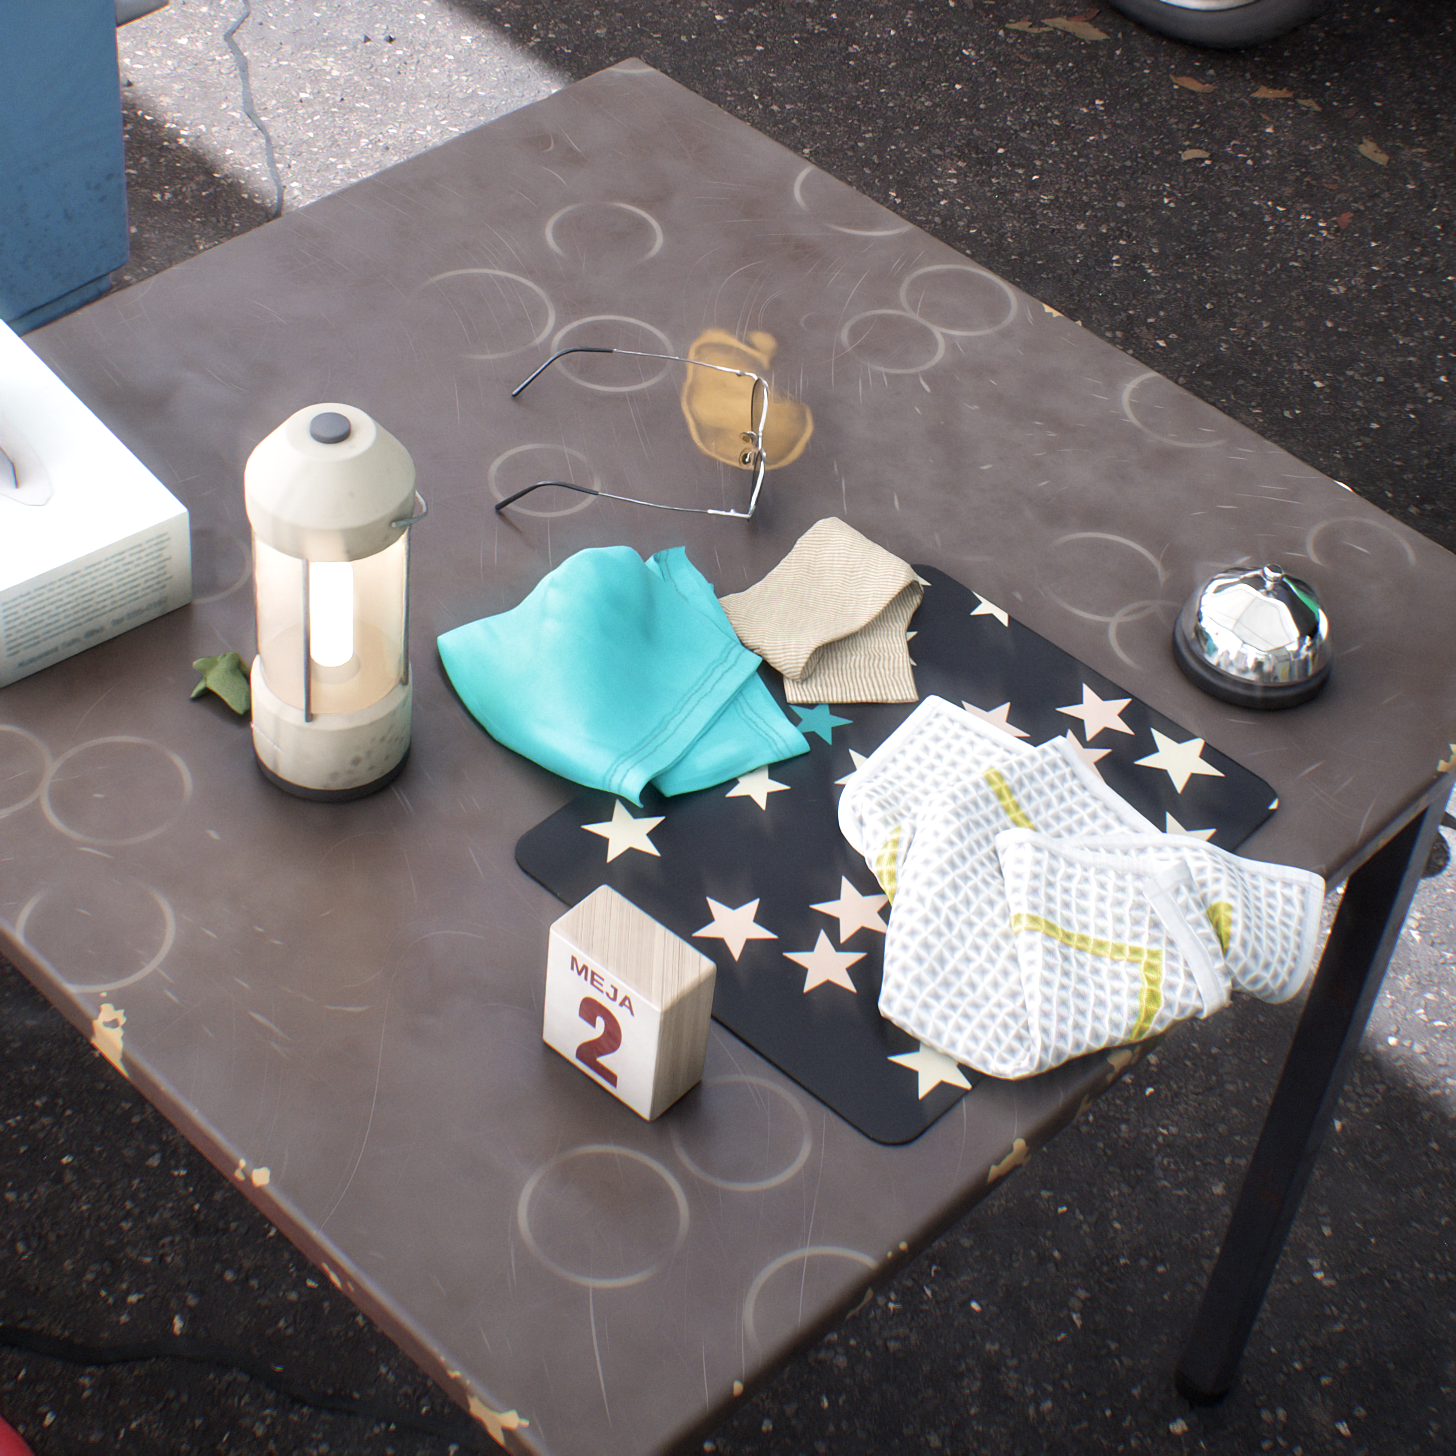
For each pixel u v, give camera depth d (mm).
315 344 1602
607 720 1350
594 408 1580
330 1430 1875
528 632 1395
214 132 3081
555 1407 1089
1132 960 1270
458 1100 1202
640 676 1382
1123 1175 2102
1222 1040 2213
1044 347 1664
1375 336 2980
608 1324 1121
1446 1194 2112
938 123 3227
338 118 3124
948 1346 1972
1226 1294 1873
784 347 1640
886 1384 1943
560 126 1801
